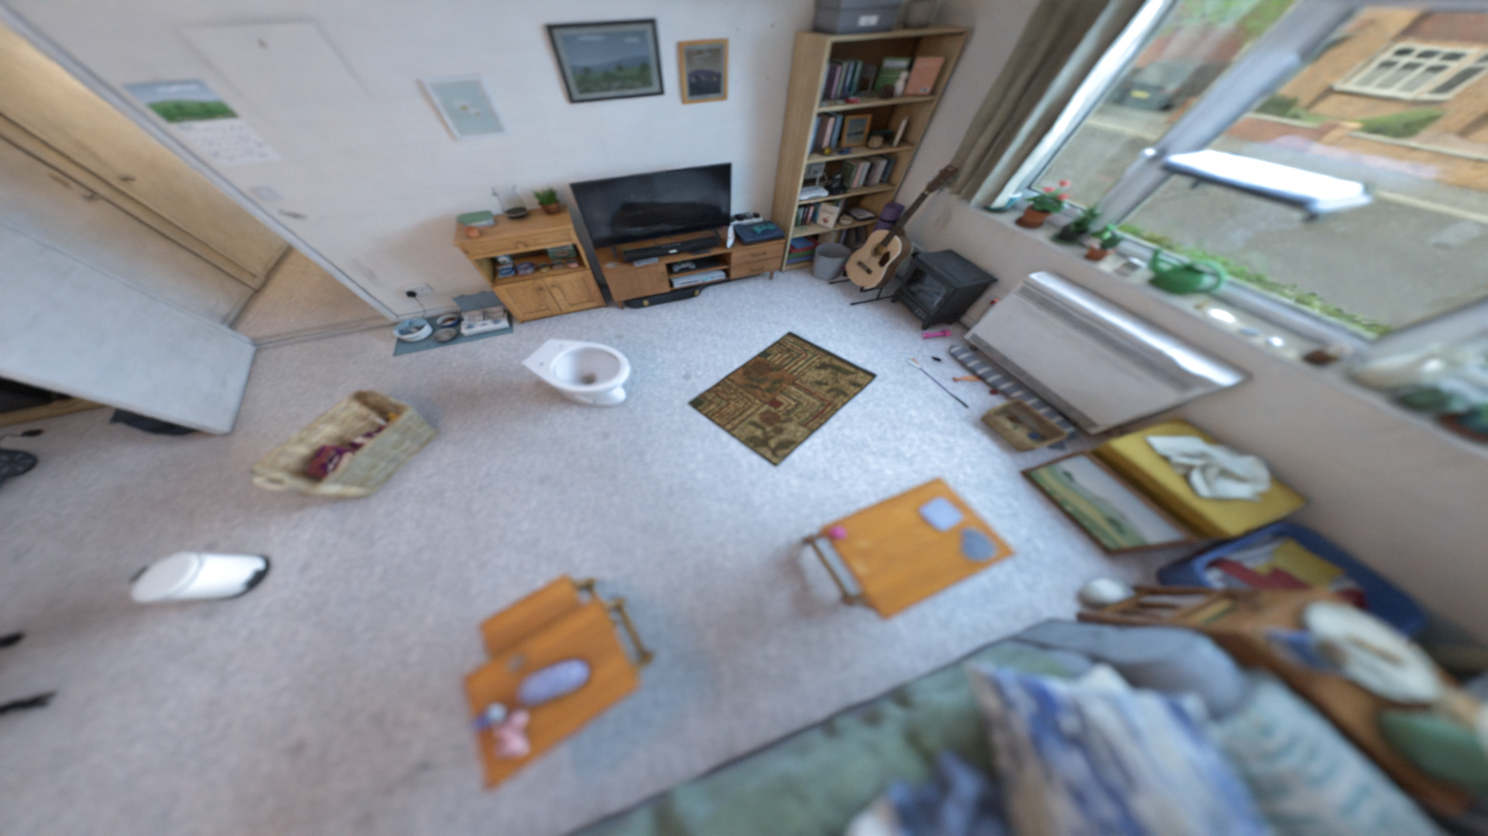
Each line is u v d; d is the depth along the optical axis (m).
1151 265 1.598
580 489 1.787
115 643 1.406
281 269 3.209
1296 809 0.747
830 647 1.353
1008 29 1.740
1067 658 1.037
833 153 2.277
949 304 2.275
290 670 1.340
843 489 1.759
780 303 2.740
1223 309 1.479
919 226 2.607
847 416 2.043
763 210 2.793
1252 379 1.426
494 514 1.713
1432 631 1.254
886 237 2.402
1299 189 1.124
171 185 2.656
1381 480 1.241
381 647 1.381
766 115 2.200
